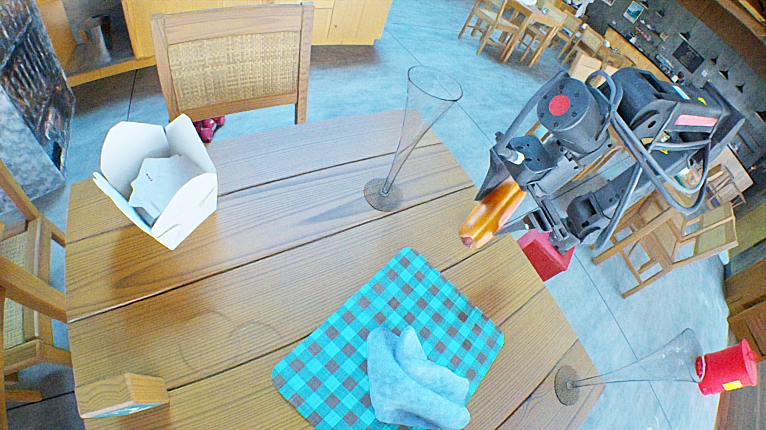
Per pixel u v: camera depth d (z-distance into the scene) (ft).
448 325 1.339
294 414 0.934
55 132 2.754
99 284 0.893
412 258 1.492
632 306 5.302
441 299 1.408
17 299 0.910
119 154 0.961
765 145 13.342
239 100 2.342
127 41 4.583
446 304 1.401
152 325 0.915
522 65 11.379
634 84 0.786
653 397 4.054
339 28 6.689
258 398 0.925
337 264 1.356
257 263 1.232
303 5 2.040
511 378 1.268
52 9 2.849
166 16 1.487
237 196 1.379
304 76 2.531
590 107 0.772
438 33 10.230
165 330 0.928
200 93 2.079
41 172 2.454
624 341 4.668
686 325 5.648
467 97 7.742
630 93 0.794
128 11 3.578
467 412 1.027
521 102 8.868
